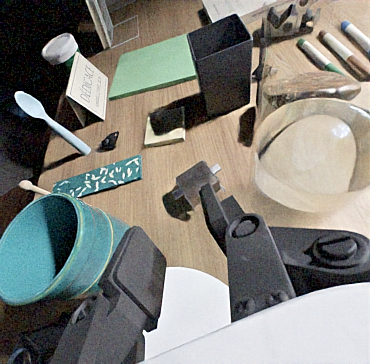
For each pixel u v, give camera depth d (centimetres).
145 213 28.6
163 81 39.9
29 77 201.5
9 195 160.2
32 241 22.2
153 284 8.6
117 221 24.4
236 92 29.6
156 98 39.7
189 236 25.2
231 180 27.0
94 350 5.0
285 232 5.1
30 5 135.4
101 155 36.9
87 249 17.7
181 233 25.7
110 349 6.1
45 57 43.3
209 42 29.5
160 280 9.3
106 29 52.3
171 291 19.5
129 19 61.0
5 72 292.5
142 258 8.9
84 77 41.3
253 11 40.1
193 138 32.3
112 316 6.3
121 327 6.4
